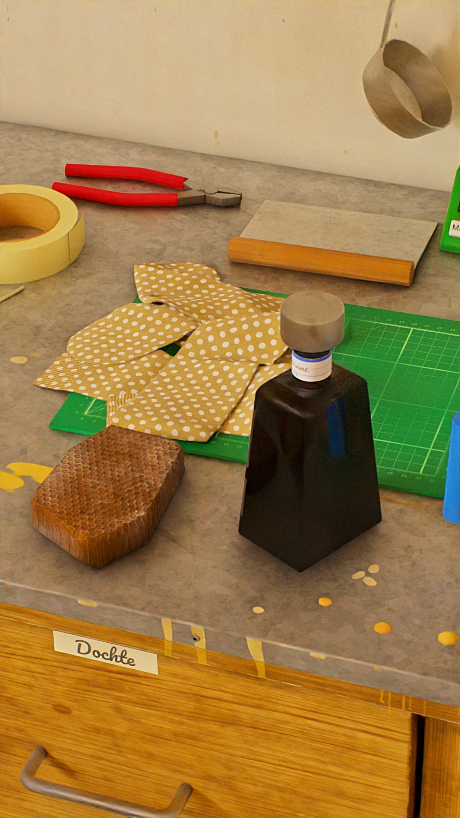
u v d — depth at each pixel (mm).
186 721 1399
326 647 1301
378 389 1529
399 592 1344
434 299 1638
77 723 1438
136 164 1829
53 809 1498
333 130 1790
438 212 1752
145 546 1387
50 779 1480
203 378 1534
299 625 1319
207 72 1802
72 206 1708
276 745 1382
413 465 1451
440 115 1702
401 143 1774
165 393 1517
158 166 1826
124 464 1421
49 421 1508
